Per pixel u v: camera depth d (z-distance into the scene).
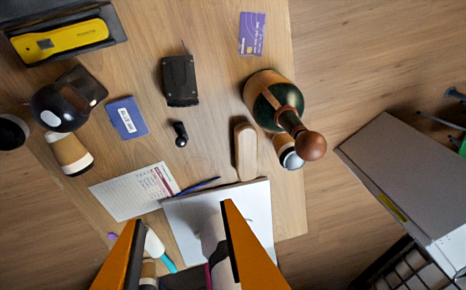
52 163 0.585
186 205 0.697
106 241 0.744
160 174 0.650
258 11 0.489
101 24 0.427
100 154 0.593
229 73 0.543
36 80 0.488
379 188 1.486
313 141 0.349
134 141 0.590
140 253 0.097
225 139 0.628
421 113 1.805
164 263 0.789
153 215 0.721
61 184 0.618
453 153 1.308
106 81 0.510
